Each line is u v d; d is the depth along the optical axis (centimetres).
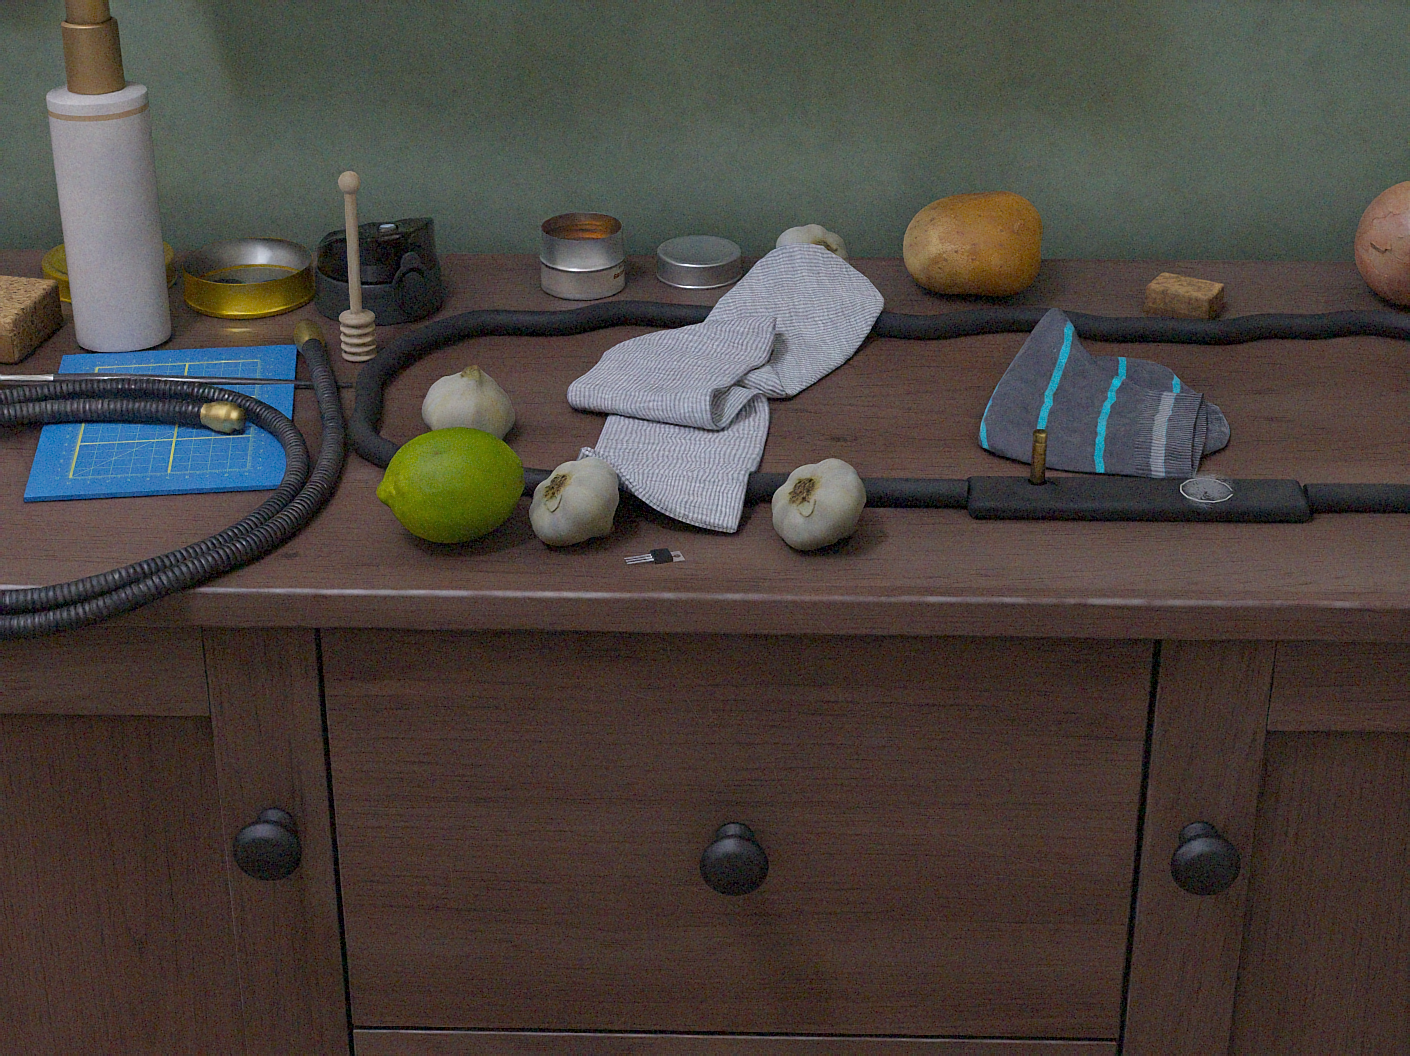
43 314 146.2
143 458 132.5
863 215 159.3
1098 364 138.6
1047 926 129.8
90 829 129.6
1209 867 123.9
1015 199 150.3
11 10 154.8
